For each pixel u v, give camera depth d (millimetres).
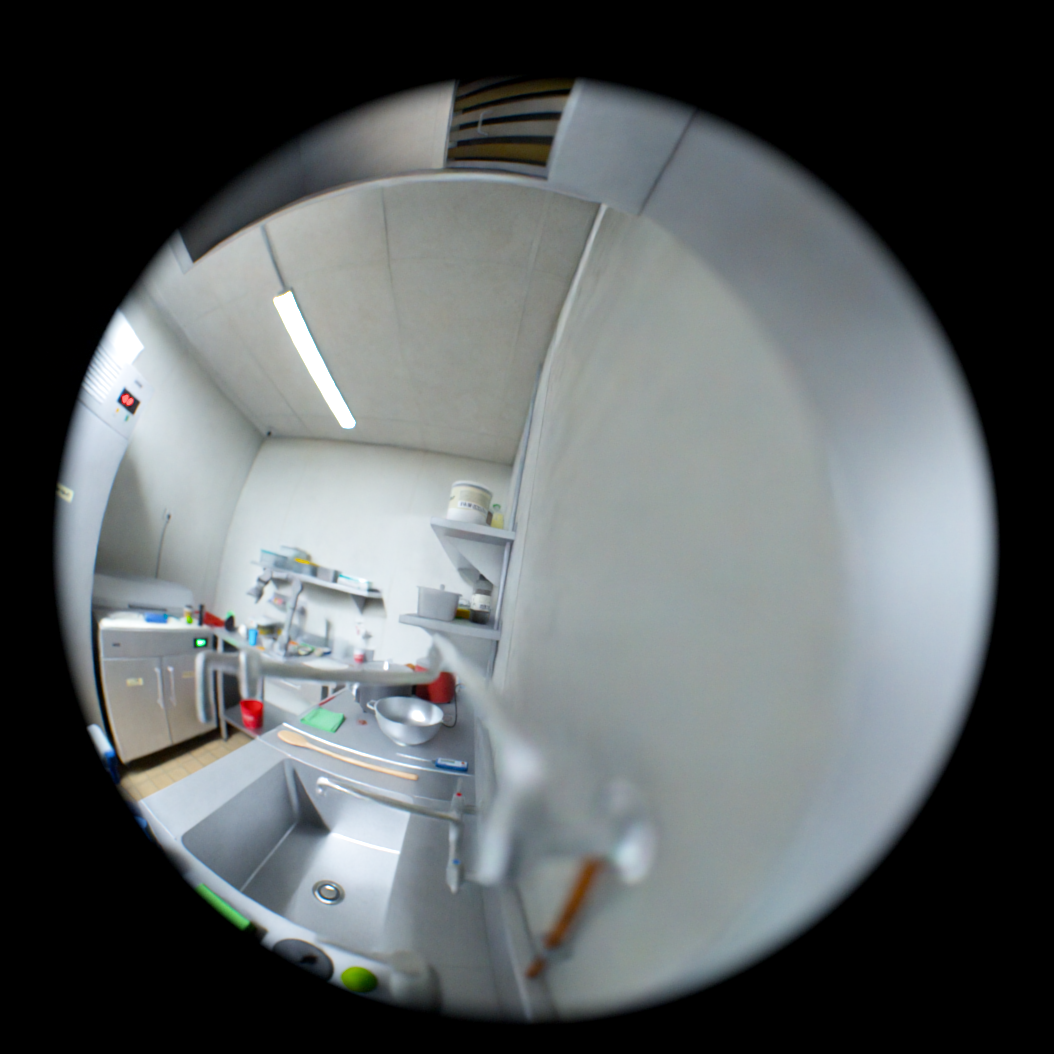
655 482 151
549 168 115
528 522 674
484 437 1888
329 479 1920
